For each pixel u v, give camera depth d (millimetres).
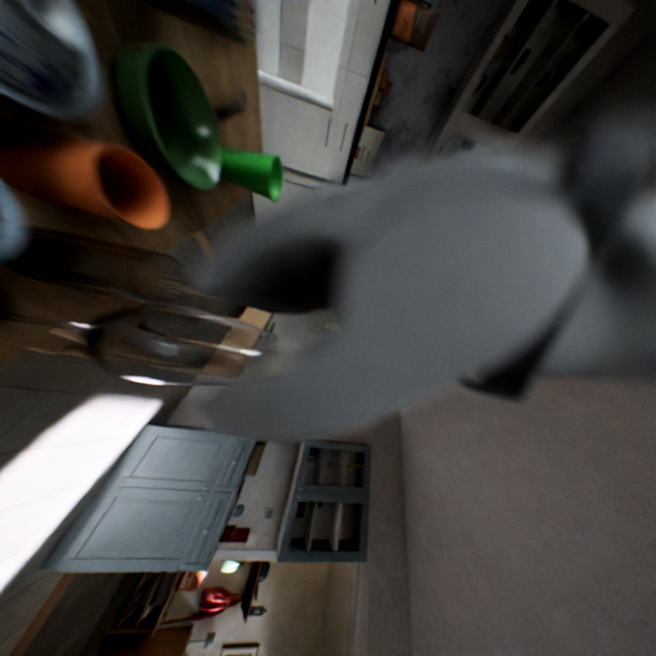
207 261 78
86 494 1192
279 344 2576
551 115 1551
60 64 101
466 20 1228
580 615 786
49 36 94
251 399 54
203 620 2371
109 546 1132
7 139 123
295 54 1145
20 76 96
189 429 1559
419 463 1850
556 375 52
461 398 1640
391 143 1798
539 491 1013
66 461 1003
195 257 1446
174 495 1312
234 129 357
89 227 199
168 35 211
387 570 1570
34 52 93
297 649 2405
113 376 1107
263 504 1628
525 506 1046
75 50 104
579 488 892
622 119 1189
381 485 1906
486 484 1256
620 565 740
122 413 1258
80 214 189
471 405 1533
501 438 1259
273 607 2547
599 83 1389
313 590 2709
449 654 1155
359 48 1104
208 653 2253
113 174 171
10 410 731
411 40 1091
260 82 558
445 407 1769
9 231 112
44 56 96
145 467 1360
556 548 900
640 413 804
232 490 1394
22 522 896
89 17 155
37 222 164
